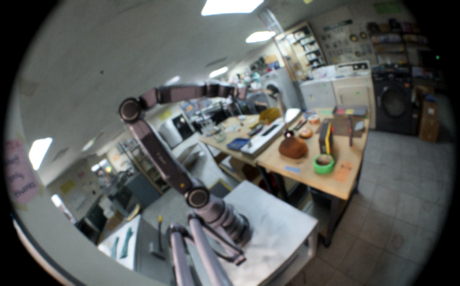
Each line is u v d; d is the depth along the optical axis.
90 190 3.623
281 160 0.688
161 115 8.253
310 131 0.728
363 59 1.976
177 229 0.189
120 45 0.968
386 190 0.634
